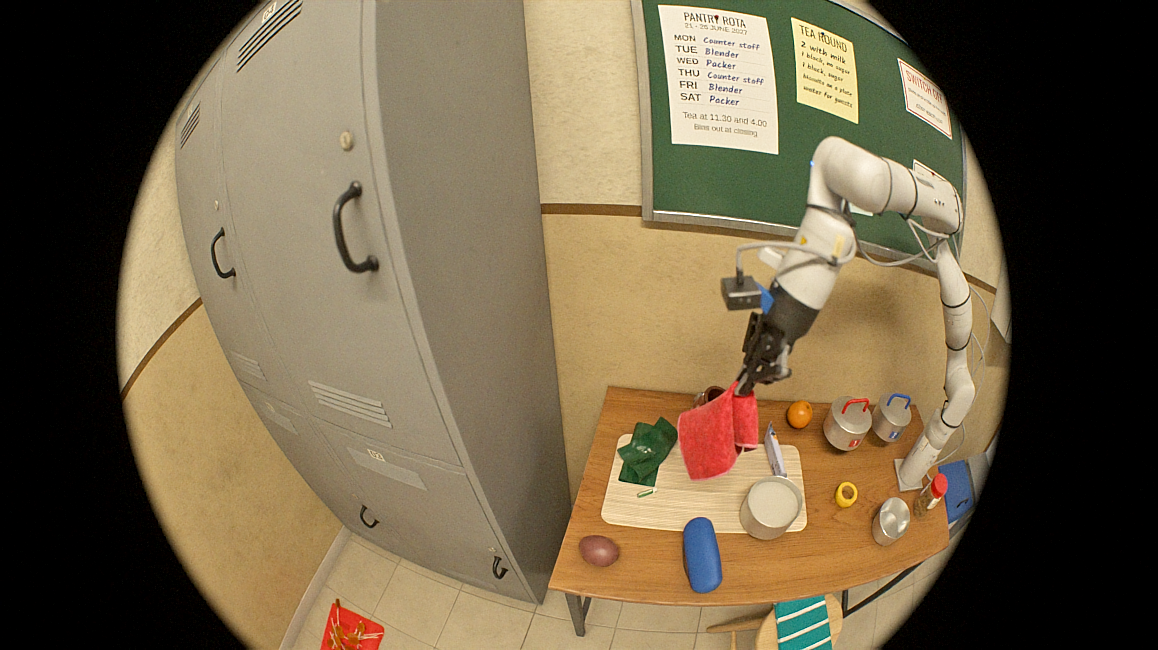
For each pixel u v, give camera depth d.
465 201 0.486
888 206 0.285
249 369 0.704
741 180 0.623
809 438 0.763
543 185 0.754
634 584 0.551
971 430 0.673
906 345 0.675
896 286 0.615
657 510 0.679
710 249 0.735
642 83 0.564
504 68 0.517
